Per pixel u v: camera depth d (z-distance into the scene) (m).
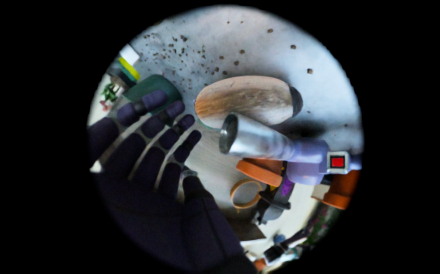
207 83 0.118
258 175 0.134
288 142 0.070
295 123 0.103
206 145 0.364
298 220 0.516
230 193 0.329
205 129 0.372
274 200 0.197
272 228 0.422
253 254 0.261
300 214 0.529
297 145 0.083
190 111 0.288
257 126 0.051
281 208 0.172
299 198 0.532
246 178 0.353
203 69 0.089
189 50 0.059
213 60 0.070
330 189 0.065
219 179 0.356
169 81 0.137
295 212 0.506
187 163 0.335
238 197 0.338
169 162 0.059
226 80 0.068
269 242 0.392
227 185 0.360
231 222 0.296
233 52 0.053
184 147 0.072
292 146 0.074
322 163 0.057
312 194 0.597
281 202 0.183
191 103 0.219
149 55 0.059
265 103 0.052
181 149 0.069
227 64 0.071
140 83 0.092
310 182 0.065
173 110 0.052
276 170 0.138
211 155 0.363
